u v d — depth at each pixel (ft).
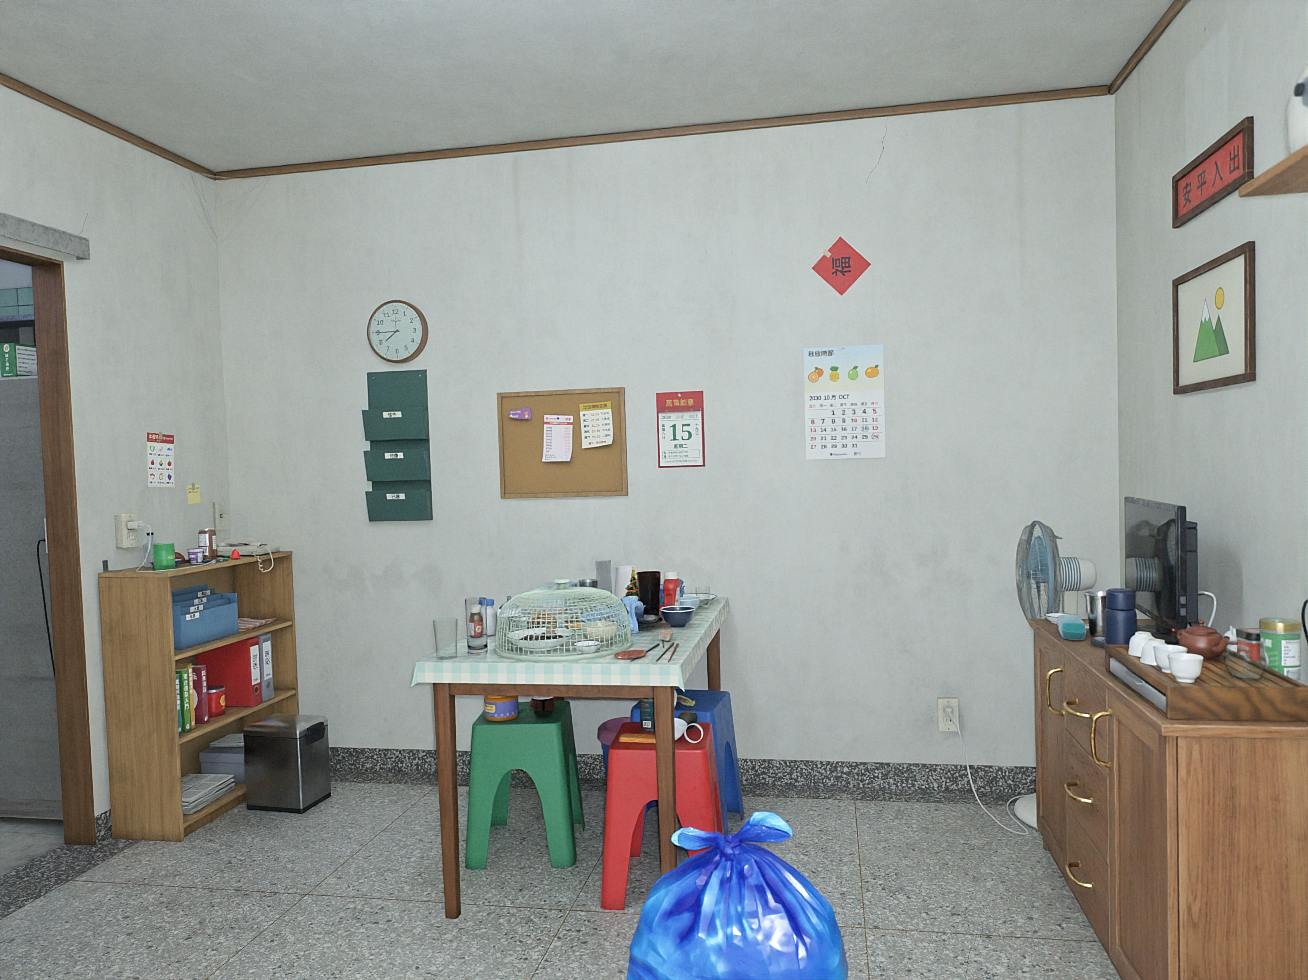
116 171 11.221
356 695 12.976
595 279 12.090
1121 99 10.620
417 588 12.737
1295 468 6.871
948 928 8.193
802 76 10.329
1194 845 5.893
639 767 8.734
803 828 10.504
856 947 7.924
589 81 10.286
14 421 11.072
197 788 11.376
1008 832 10.219
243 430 13.109
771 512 11.812
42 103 10.174
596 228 12.057
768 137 11.608
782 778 11.935
